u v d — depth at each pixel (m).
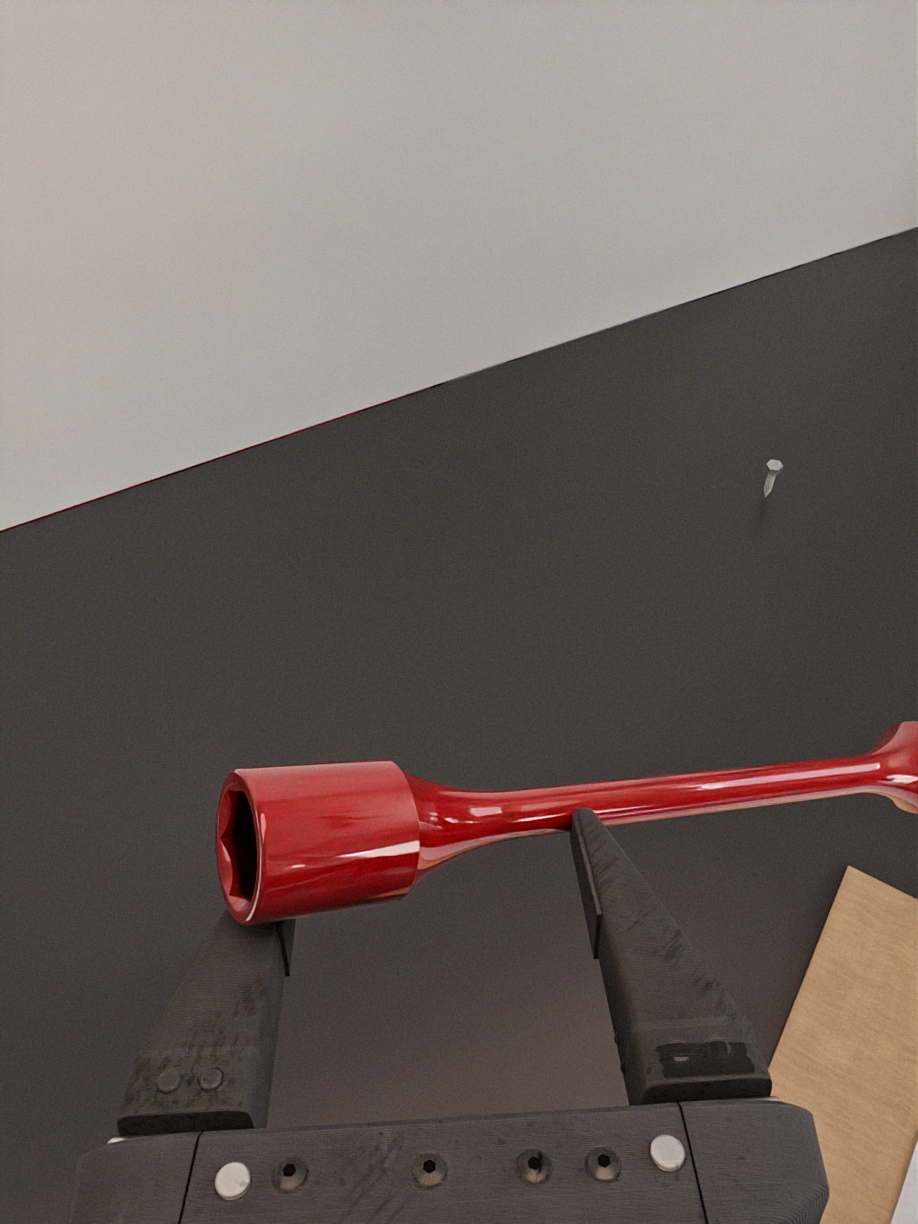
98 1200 0.147
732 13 0.632
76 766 0.560
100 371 0.626
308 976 0.478
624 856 0.220
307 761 0.554
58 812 0.541
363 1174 0.148
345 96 0.563
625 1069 0.184
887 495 0.664
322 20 0.527
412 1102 0.440
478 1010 0.464
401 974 0.476
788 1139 0.154
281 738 0.565
